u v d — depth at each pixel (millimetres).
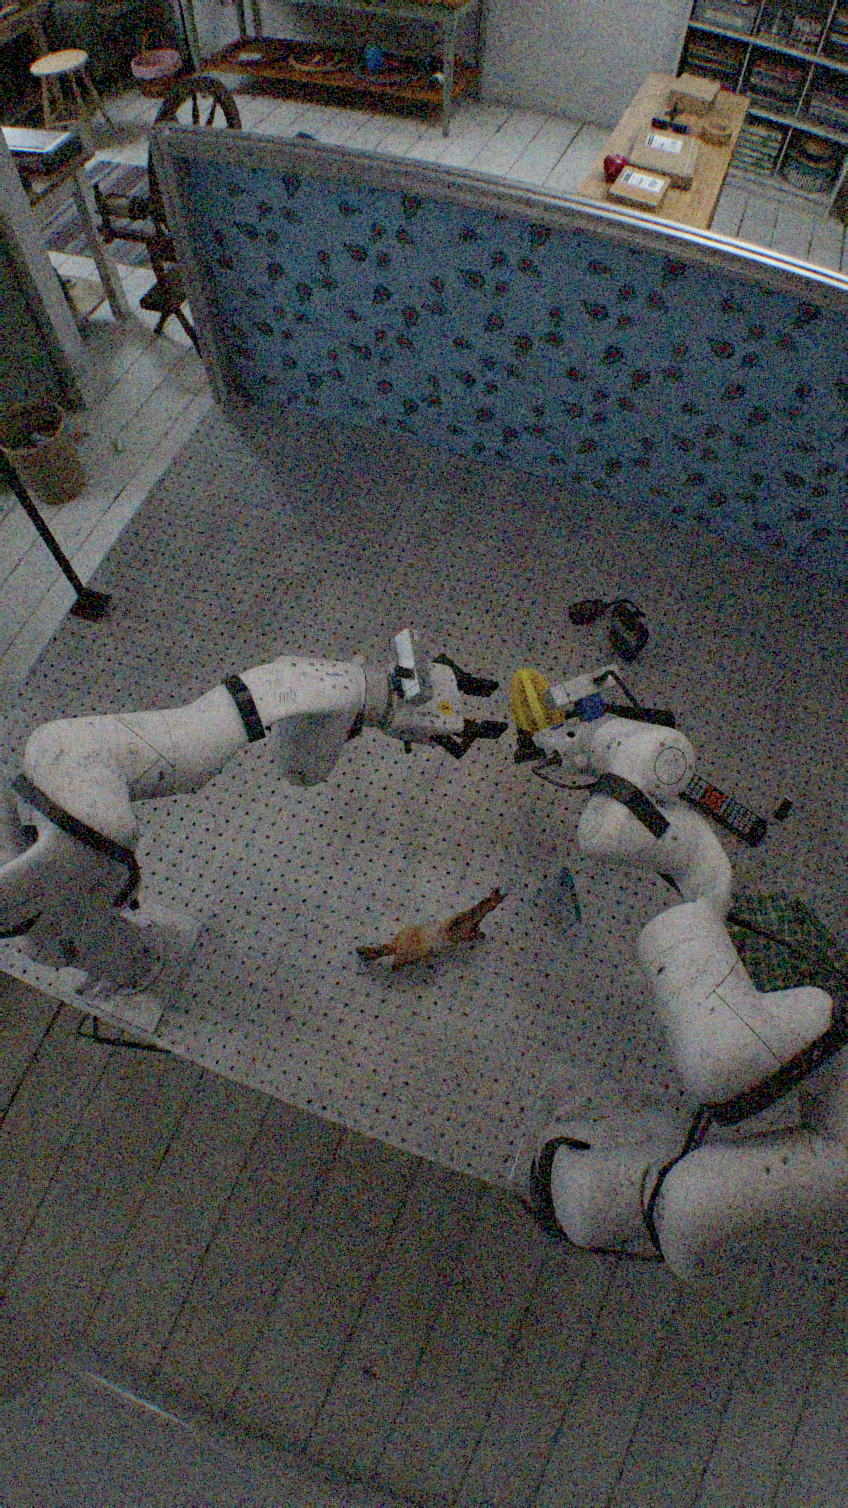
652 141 2275
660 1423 1579
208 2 3973
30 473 2470
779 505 1442
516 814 1310
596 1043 1158
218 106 3971
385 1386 1610
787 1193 538
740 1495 1502
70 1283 1672
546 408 1451
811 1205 536
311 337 1492
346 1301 1689
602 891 1258
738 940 1216
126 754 681
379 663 1424
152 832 1278
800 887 1268
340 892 1246
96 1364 1566
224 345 1582
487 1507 1497
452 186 1081
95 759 659
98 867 649
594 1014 1176
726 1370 1629
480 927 1229
